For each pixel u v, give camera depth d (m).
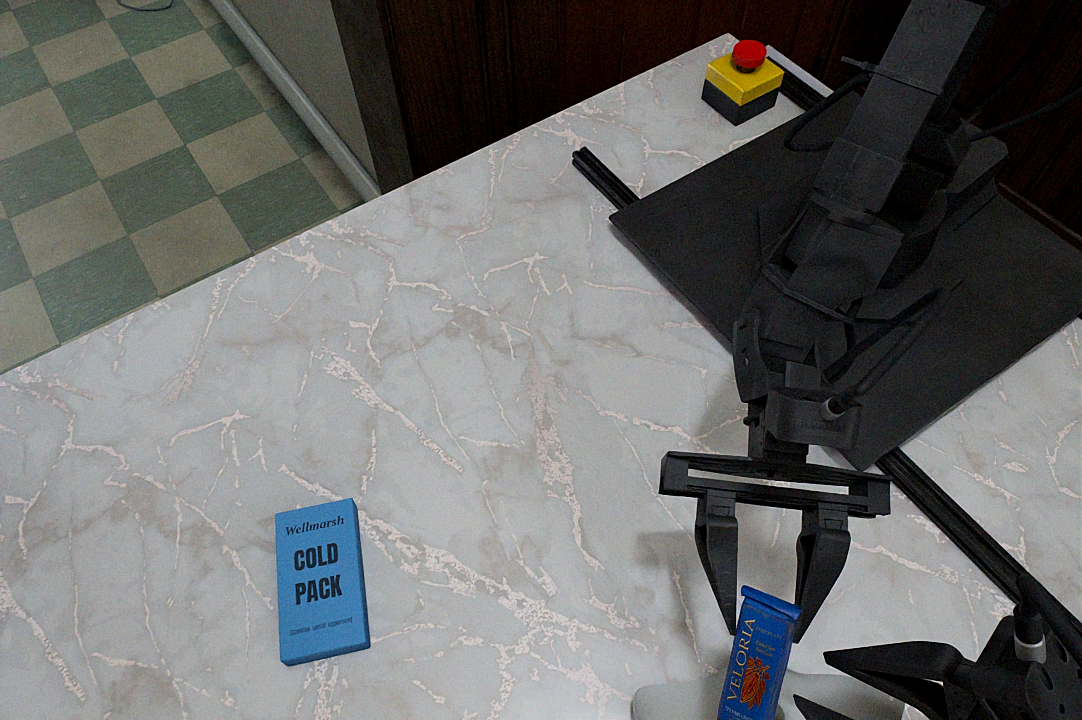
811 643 0.638
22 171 2.006
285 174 1.973
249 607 0.666
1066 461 0.719
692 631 0.646
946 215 0.830
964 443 0.732
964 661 0.432
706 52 1.062
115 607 0.670
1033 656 0.323
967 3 0.456
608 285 0.847
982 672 0.336
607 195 0.910
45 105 2.148
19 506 0.723
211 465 0.741
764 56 0.931
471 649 0.643
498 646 0.643
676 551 0.683
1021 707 0.325
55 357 0.815
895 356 0.405
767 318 0.544
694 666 0.631
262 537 0.700
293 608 0.643
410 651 0.643
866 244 0.521
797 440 0.441
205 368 0.802
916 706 0.457
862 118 0.498
